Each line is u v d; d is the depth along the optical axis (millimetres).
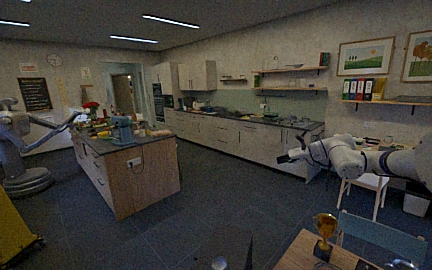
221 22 3549
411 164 606
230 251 1401
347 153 832
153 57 6417
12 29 3506
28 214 2556
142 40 4626
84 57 5094
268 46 3659
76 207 2666
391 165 697
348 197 2665
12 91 4269
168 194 2846
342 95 2750
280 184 3054
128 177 2378
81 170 3824
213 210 2500
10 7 2549
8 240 1782
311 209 2451
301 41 3221
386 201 2551
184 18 3249
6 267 1706
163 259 1833
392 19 2408
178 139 5652
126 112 8331
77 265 1804
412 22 2294
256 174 3403
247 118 3699
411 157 611
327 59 2931
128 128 2366
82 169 3868
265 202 2623
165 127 6015
